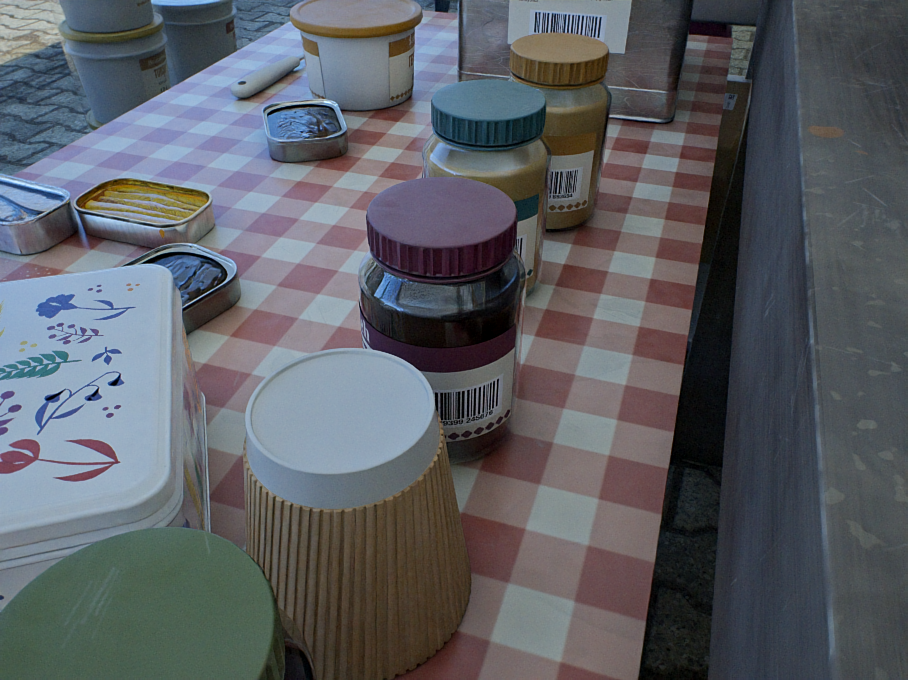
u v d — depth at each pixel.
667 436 0.442
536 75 0.557
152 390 0.333
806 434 0.196
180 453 0.322
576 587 0.362
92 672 0.185
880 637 0.143
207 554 0.212
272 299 0.550
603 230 0.631
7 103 2.881
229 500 0.403
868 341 0.214
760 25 0.913
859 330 0.218
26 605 0.199
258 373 0.485
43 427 0.315
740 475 0.324
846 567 0.155
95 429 0.314
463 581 0.345
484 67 0.827
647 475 0.418
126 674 0.185
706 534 1.313
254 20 3.778
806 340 0.221
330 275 0.576
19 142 2.602
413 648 0.322
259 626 0.195
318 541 0.283
